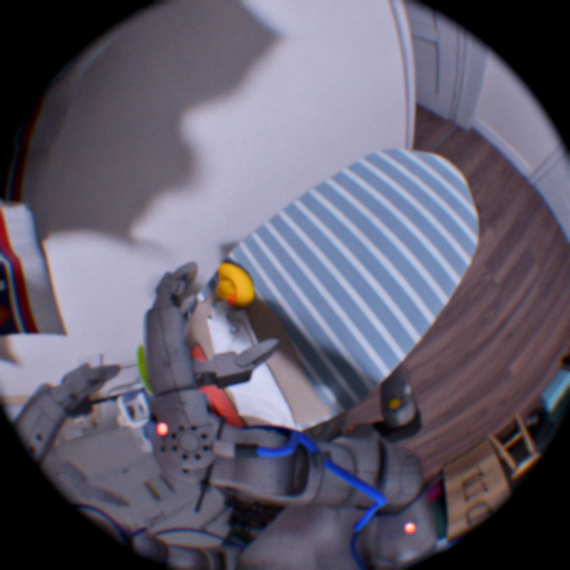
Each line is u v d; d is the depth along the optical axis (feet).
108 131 0.383
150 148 0.579
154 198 0.790
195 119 0.600
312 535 0.330
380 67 0.673
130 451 4.462
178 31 0.195
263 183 1.186
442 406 2.510
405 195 0.716
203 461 0.250
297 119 0.882
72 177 0.388
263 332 1.028
